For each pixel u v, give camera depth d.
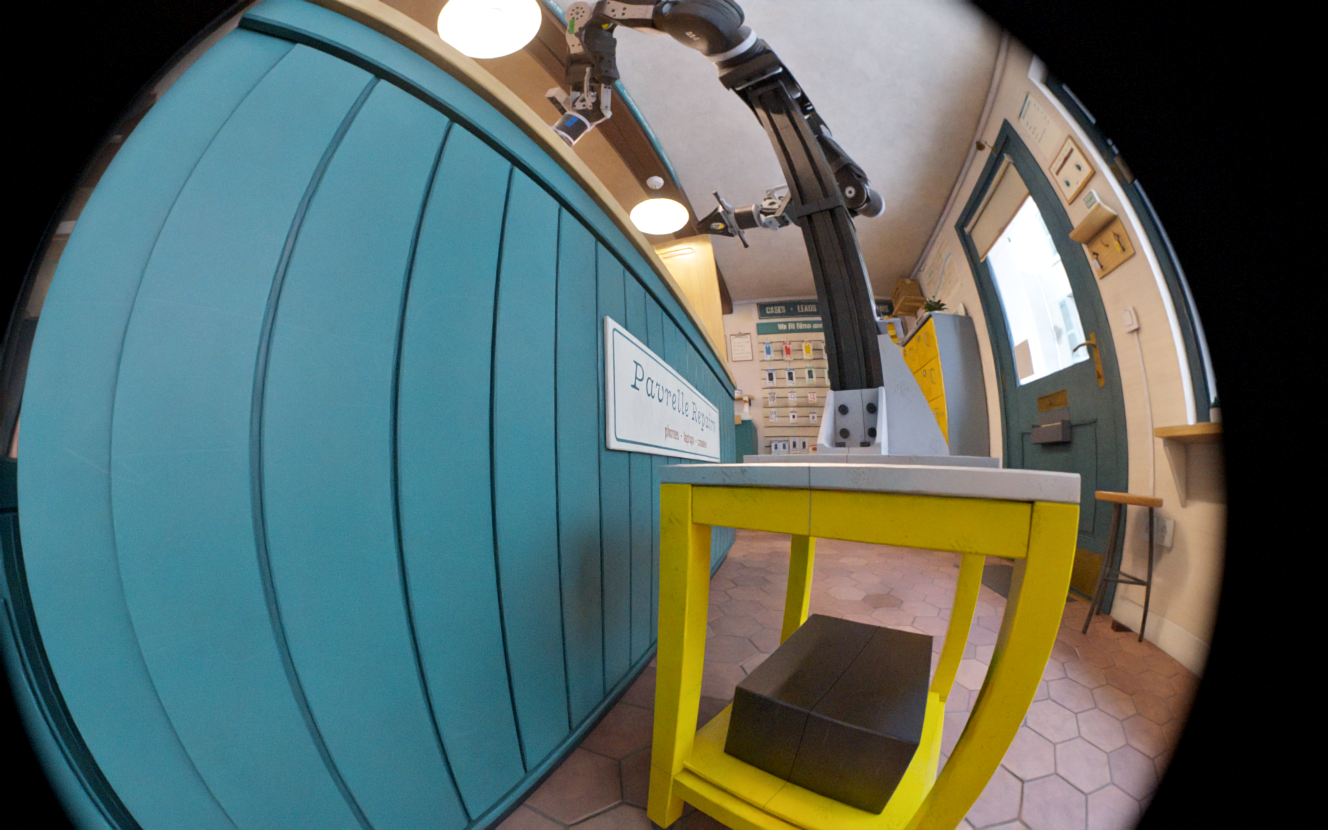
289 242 0.123
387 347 0.204
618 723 0.588
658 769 0.327
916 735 0.177
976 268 1.002
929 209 1.121
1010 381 1.000
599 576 0.491
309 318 0.148
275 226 0.105
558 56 0.596
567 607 0.421
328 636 0.171
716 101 0.897
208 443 0.104
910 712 0.207
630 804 0.391
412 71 0.118
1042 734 0.191
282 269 0.126
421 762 0.220
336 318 0.165
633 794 0.409
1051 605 0.078
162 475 0.079
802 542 0.510
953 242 1.132
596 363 0.466
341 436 0.182
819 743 0.241
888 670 0.282
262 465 0.137
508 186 0.284
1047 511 0.084
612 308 0.504
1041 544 0.087
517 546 0.340
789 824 0.215
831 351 0.300
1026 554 0.096
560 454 0.401
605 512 0.501
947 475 0.134
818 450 0.273
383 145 0.145
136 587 0.062
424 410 0.239
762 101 0.258
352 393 0.185
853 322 0.274
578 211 0.393
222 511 0.114
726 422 1.502
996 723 0.092
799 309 2.956
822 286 0.291
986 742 0.094
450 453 0.265
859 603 1.033
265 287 0.115
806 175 0.259
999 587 0.841
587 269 0.433
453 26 0.285
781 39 0.406
